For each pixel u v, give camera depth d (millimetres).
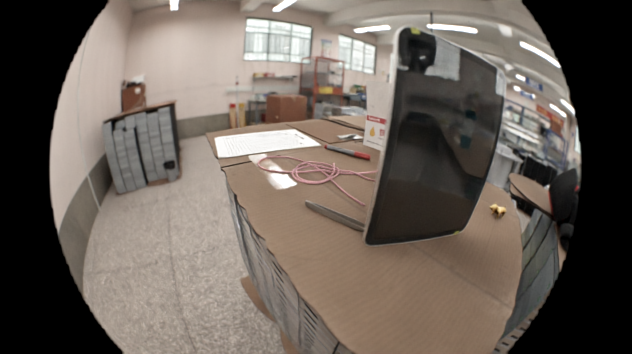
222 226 1586
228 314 864
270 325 849
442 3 2132
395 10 3000
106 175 1726
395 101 161
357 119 1042
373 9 3400
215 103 4138
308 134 716
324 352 380
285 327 698
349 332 130
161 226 1427
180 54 3149
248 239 702
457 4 1896
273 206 303
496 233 230
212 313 841
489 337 76
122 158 1638
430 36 134
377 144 601
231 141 592
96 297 412
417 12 2758
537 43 1092
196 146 3510
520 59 2331
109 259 843
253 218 272
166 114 1987
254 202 309
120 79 2215
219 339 692
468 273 173
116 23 1141
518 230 222
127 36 1951
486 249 203
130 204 1592
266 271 591
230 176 386
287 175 403
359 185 380
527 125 6708
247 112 4709
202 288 989
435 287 166
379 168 191
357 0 3366
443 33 4034
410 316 139
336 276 191
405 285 175
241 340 724
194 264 1154
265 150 527
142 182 1918
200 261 1193
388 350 108
